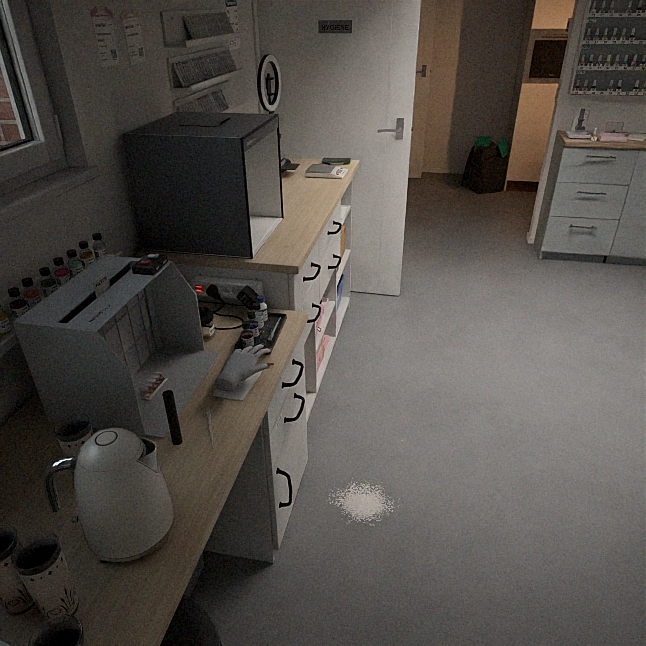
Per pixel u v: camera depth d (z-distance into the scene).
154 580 1.000
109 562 1.033
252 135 1.721
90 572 1.016
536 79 4.832
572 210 3.738
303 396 1.999
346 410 2.565
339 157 3.159
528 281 3.696
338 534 1.973
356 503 2.092
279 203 2.138
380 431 2.438
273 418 1.601
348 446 2.359
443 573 1.835
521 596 1.761
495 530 1.980
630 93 3.548
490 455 2.303
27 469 1.241
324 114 3.056
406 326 3.211
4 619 0.940
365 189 3.219
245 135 1.660
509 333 3.131
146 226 1.863
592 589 1.779
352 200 3.273
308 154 3.195
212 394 1.459
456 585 1.797
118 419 1.316
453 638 1.649
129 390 1.256
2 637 0.914
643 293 3.528
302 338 1.884
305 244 1.945
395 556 1.893
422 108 5.452
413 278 3.757
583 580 1.806
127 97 1.795
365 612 1.722
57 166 1.594
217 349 1.657
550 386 2.703
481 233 4.452
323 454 2.320
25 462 1.260
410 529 1.988
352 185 3.226
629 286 3.615
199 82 2.118
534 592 1.772
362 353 2.974
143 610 0.951
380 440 2.389
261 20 2.888
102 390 1.275
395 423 2.483
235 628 1.683
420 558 1.885
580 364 2.860
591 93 3.594
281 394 1.667
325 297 2.861
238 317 1.811
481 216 4.795
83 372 1.257
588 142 3.485
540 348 2.994
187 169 1.723
